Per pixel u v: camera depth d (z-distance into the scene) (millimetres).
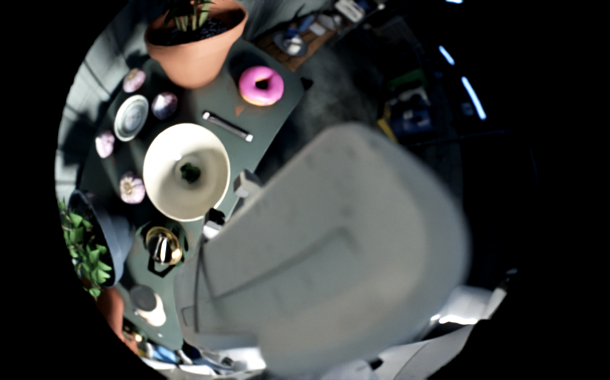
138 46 113
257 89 266
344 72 1739
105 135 104
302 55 827
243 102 288
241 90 260
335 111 1573
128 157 163
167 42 111
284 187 58
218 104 262
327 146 56
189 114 233
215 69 215
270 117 318
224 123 263
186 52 114
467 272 498
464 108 1126
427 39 1742
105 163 123
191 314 53
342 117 1622
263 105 310
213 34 151
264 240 51
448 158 1277
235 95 279
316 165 54
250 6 373
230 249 59
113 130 133
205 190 231
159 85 190
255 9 429
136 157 174
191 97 232
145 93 173
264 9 482
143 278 145
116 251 73
